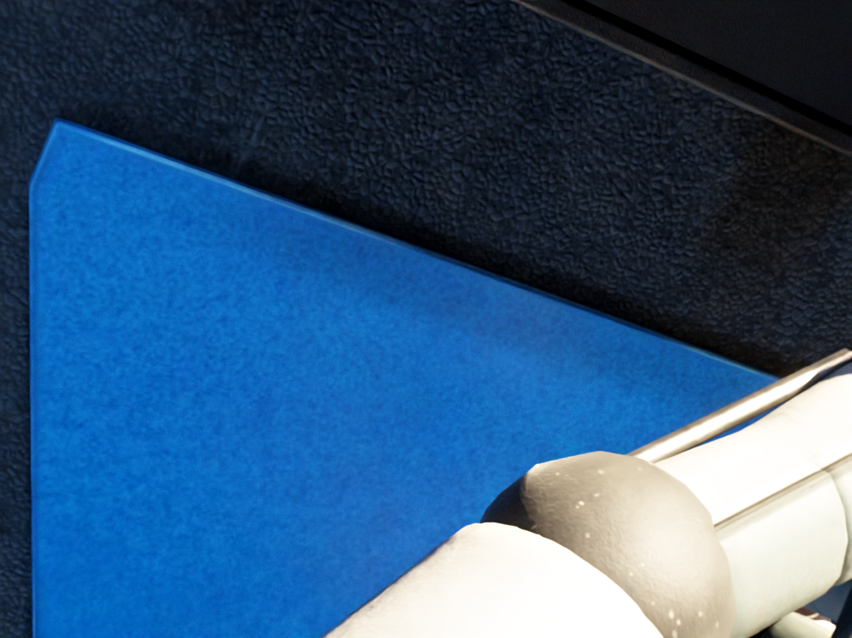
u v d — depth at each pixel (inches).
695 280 9.78
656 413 10.02
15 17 8.09
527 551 4.82
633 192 9.41
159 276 8.80
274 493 9.59
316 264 9.00
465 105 8.90
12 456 9.16
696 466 5.35
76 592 9.55
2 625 9.63
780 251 9.84
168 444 9.26
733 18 8.13
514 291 9.39
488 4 8.68
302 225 8.87
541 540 4.88
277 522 9.68
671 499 5.04
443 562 4.87
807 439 5.50
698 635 4.93
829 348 10.25
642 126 9.23
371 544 9.92
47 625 9.60
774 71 8.32
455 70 8.80
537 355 9.62
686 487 5.17
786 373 10.25
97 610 9.64
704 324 9.93
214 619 9.87
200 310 8.95
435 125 8.91
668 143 9.32
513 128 9.04
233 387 9.21
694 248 9.68
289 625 10.03
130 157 8.46
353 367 9.34
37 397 8.93
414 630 4.54
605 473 5.08
